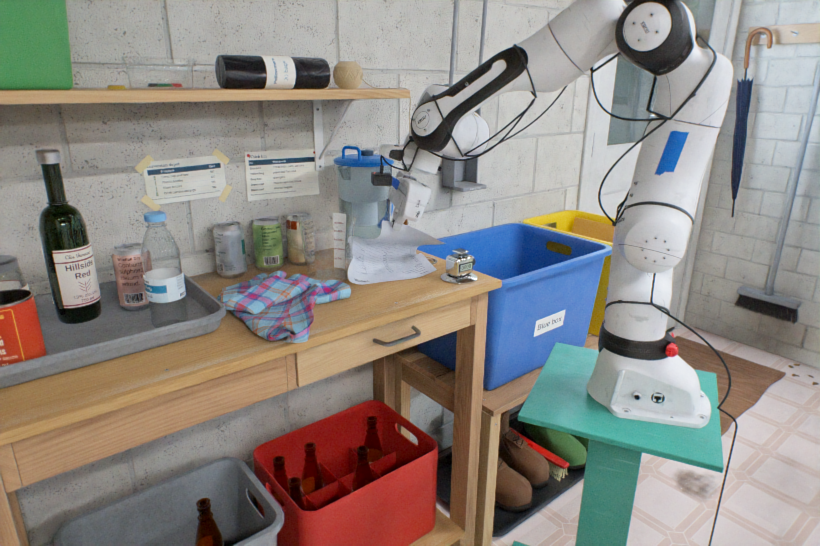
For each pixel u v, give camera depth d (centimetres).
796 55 250.1
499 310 140.1
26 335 84.7
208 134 122.8
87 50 104.8
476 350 133.3
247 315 104.2
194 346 94.8
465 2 158.5
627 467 110.1
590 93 204.5
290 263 137.6
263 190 134.0
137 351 91.8
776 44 254.8
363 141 149.0
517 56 96.9
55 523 123.5
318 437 154.9
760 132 266.7
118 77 109.1
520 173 192.9
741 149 267.3
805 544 165.7
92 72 106.2
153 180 117.7
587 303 167.2
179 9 112.8
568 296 158.7
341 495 150.5
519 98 183.0
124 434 84.4
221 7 117.8
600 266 164.5
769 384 250.2
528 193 199.1
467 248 178.3
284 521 130.7
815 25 240.6
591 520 117.1
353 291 120.0
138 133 113.9
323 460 158.3
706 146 89.9
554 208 210.3
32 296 85.9
